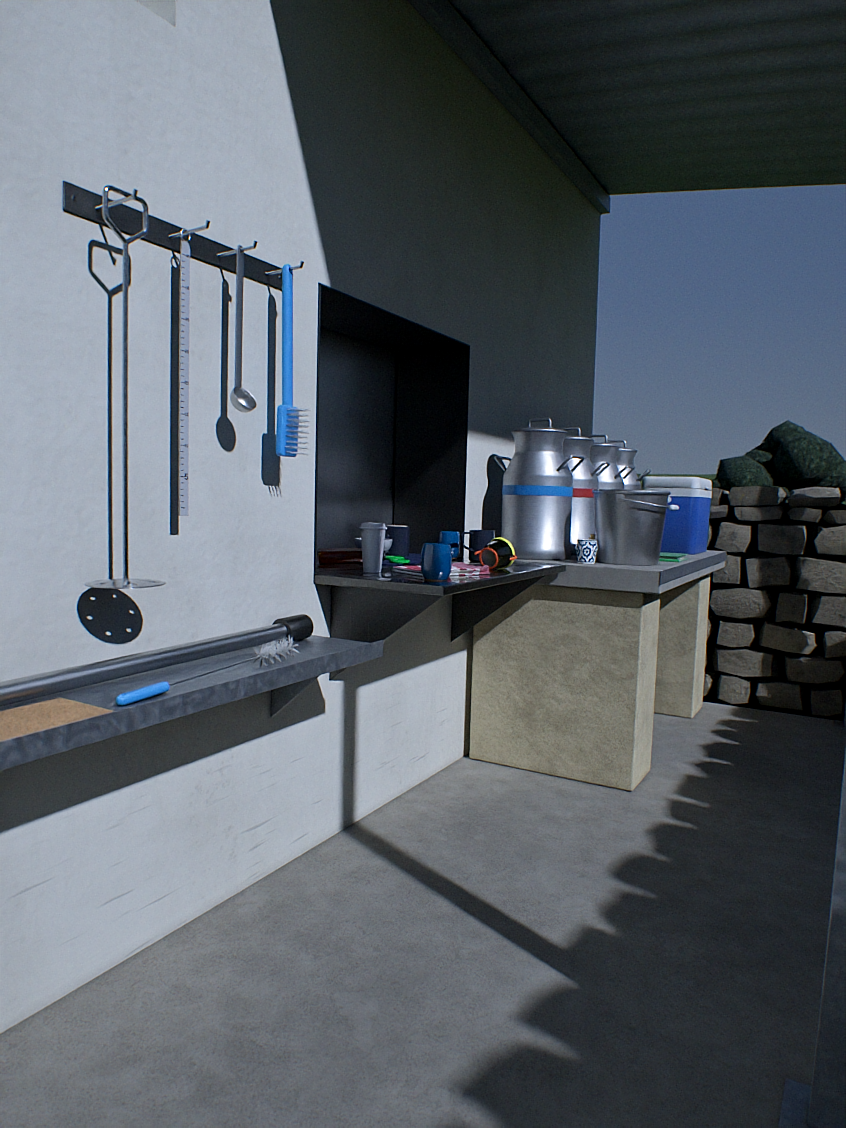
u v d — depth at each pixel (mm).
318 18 1943
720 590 3876
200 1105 1222
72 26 1355
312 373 2029
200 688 1409
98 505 1486
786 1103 1242
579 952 1687
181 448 1591
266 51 1790
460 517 2857
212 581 1766
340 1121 1200
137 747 1607
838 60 2459
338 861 2092
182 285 1561
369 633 2105
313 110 1954
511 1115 1221
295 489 2001
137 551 1575
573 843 2239
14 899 1380
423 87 2407
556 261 3495
